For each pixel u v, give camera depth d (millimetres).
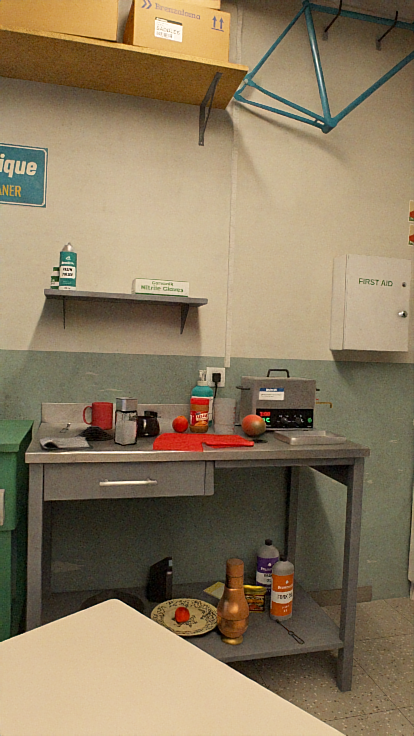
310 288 2276
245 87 2164
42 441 1536
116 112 2037
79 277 2029
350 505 1727
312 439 1729
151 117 2072
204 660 1222
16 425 1802
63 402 2033
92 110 2014
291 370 2269
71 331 2030
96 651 1241
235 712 1043
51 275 1947
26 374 1994
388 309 2216
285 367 2261
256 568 2267
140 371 2104
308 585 2334
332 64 2259
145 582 2145
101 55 1765
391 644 2047
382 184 2344
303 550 2320
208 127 2132
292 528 2234
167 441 1682
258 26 2168
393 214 2365
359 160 2310
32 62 1819
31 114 1958
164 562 2049
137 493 1533
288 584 1879
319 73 2125
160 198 2095
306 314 2276
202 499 2192
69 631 1324
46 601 1954
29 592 1468
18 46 1720
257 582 2045
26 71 1882
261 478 2255
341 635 1754
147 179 2079
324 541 2345
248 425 1817
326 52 2250
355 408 2355
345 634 1732
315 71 2138
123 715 1022
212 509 2205
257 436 1868
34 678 1125
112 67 1841
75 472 1485
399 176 2365
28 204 1966
